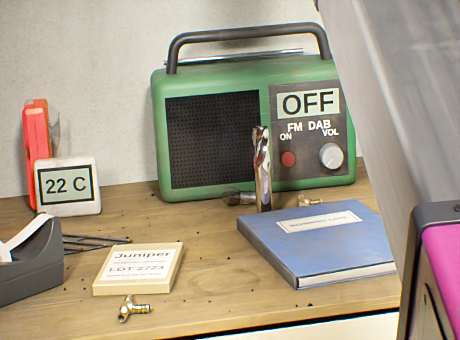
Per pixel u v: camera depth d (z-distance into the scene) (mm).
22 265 1070
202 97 1327
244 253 1164
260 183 1261
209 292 1062
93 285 1070
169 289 1065
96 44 1429
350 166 1371
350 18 691
